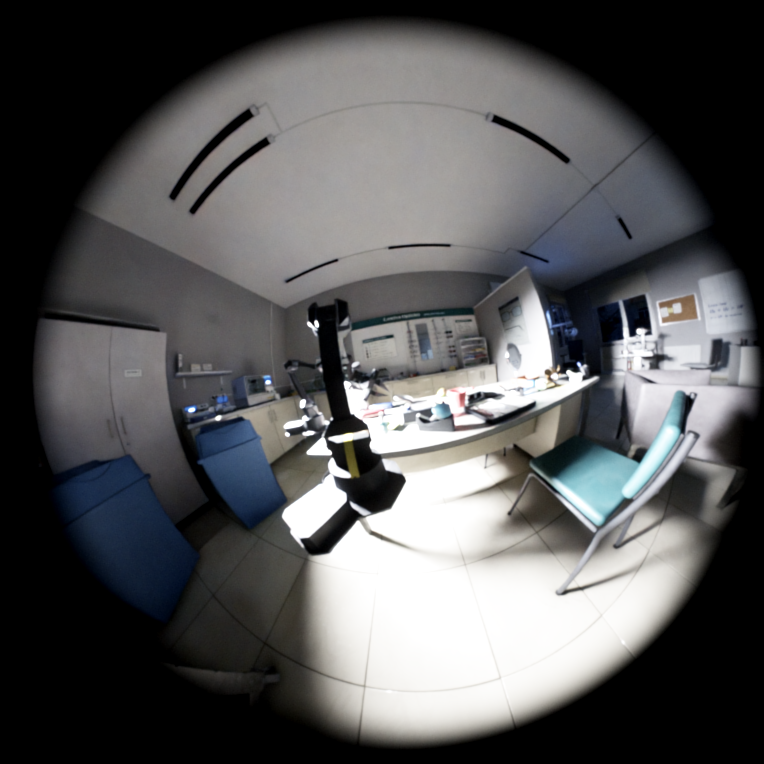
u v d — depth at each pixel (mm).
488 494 639
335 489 204
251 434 657
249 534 313
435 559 322
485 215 820
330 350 248
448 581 192
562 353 2244
